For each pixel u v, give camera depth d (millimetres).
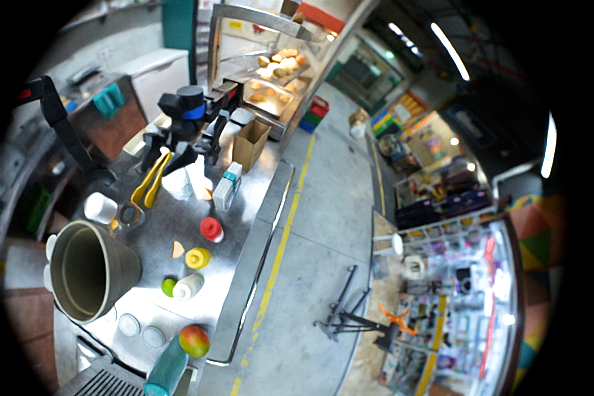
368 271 1935
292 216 1651
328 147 2403
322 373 1195
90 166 193
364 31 1813
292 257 1509
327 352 1315
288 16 178
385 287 2034
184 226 410
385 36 1630
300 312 1360
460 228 1270
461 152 2120
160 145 213
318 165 2110
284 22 176
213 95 286
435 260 2711
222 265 427
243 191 527
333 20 364
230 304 1137
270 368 1043
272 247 1454
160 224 377
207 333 340
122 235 307
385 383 1242
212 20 159
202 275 393
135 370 176
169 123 467
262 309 1230
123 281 195
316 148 2236
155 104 975
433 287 1709
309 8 314
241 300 1186
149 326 266
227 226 468
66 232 105
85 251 167
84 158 161
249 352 1040
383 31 1493
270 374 1016
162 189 404
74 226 122
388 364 1485
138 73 517
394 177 3599
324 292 1539
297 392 1008
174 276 356
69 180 501
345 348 1417
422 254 1948
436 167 3177
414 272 2726
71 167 376
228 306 1124
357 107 4605
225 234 458
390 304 1999
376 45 2114
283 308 1309
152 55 584
